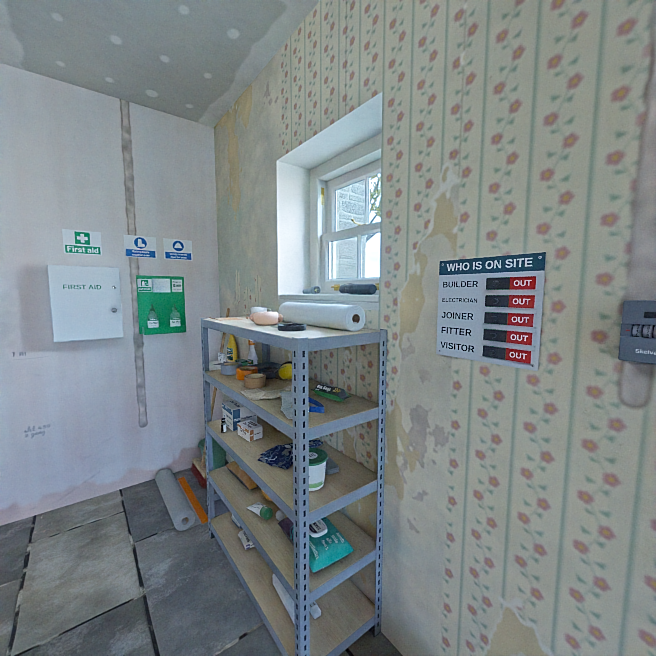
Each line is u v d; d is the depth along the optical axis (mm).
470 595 1043
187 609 1482
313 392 1449
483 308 945
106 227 2206
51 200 2027
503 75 871
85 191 2123
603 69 710
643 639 716
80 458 2226
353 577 1514
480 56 915
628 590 731
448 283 1029
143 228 2337
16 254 1953
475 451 999
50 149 2005
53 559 1758
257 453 1503
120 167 2225
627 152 688
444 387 1071
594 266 743
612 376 730
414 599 1229
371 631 1378
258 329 1283
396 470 1261
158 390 2485
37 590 1575
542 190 815
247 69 1899
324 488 1235
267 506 1519
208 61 1834
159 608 1486
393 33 1146
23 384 2020
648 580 703
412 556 1224
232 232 2399
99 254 2193
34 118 1951
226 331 1502
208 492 1884
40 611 1471
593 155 733
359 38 1276
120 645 1330
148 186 2334
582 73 739
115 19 1553
